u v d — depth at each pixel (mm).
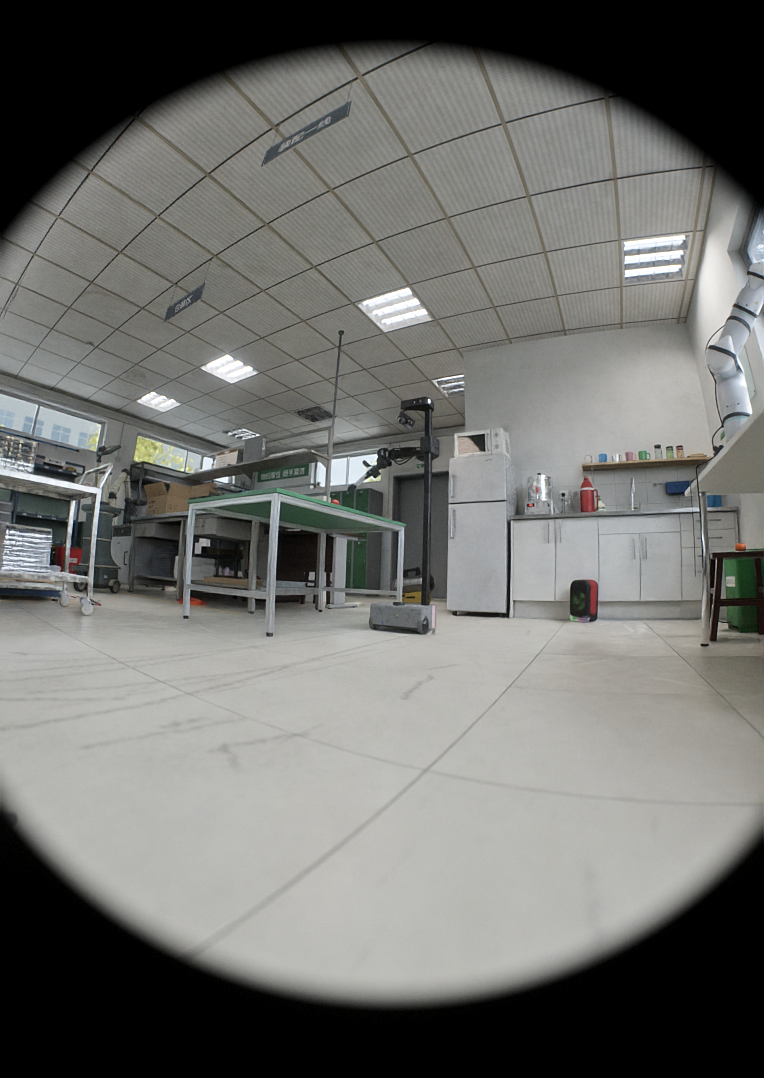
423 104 1568
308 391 5511
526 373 3987
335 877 317
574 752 618
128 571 3939
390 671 1308
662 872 279
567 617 3071
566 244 2565
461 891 298
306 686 1067
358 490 6919
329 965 205
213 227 2460
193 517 2362
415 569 4883
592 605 2750
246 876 301
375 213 2435
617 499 3425
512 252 2744
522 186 2091
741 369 1199
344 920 257
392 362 4682
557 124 1590
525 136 1709
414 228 2575
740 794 380
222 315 3638
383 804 473
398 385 5299
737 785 404
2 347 3524
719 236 1888
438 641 1995
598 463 3365
